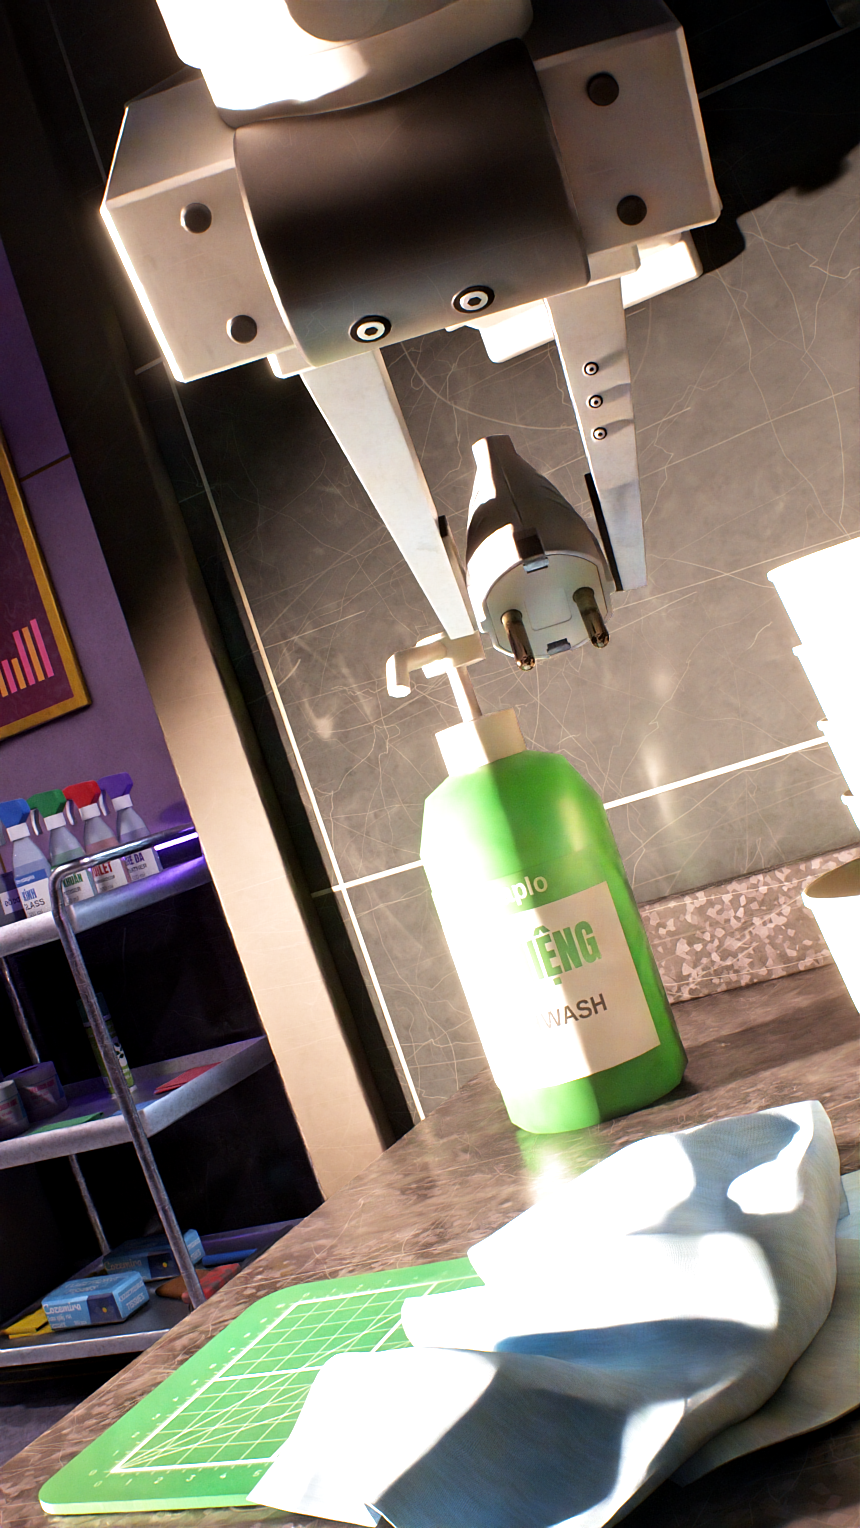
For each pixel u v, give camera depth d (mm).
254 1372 417
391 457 368
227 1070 2794
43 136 811
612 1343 334
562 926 564
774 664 709
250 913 830
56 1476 382
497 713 587
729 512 706
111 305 822
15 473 3061
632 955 576
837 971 684
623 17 288
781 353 685
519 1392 304
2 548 3087
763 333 687
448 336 748
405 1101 823
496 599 384
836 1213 350
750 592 708
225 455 808
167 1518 345
